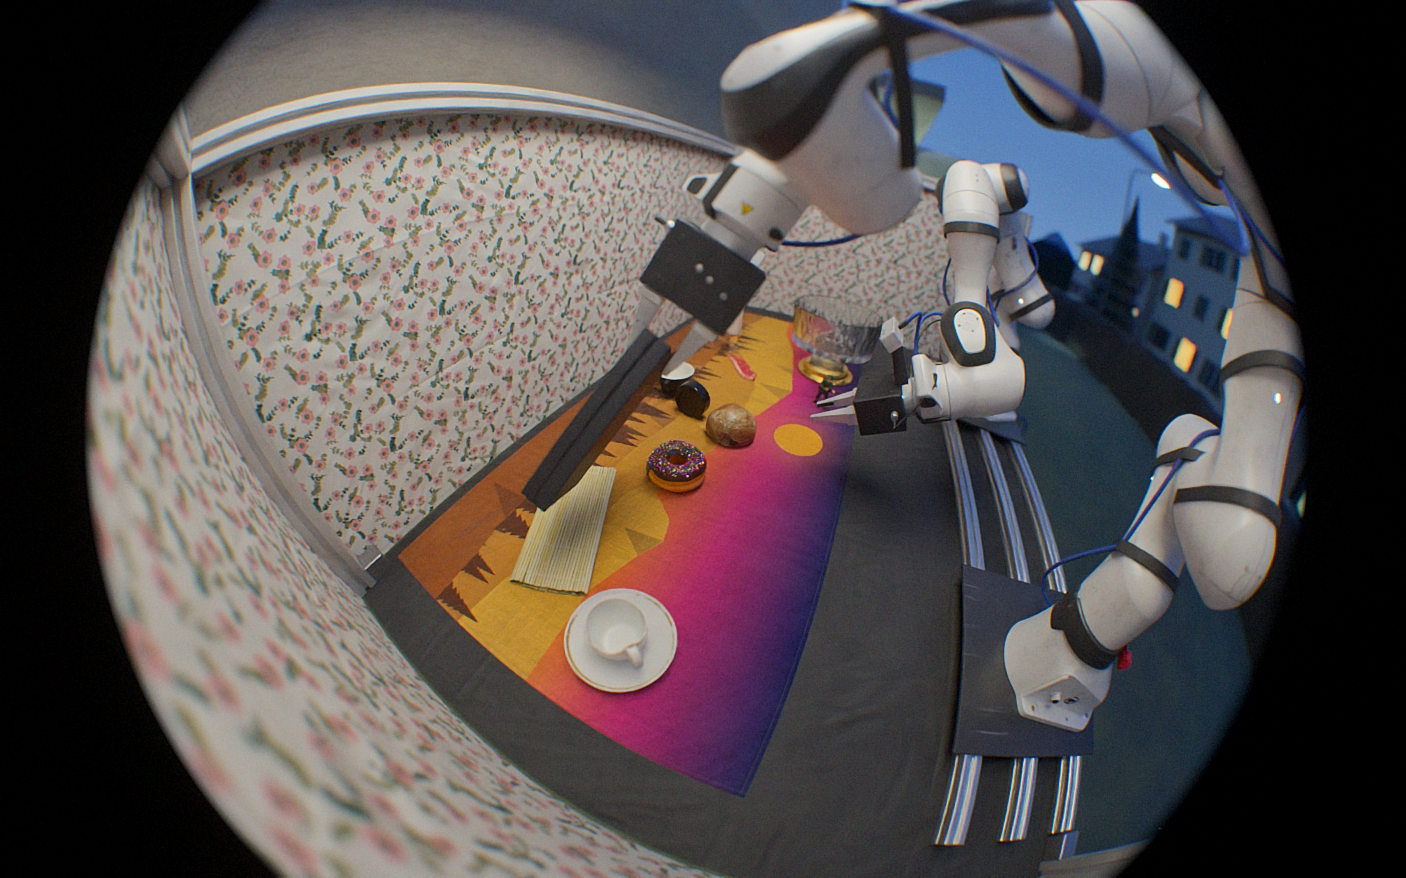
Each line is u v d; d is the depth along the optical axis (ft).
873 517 1.857
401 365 1.321
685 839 0.666
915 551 1.659
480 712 0.938
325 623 0.540
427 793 0.290
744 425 2.222
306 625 0.421
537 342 2.150
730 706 1.085
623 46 2.586
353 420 1.140
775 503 1.927
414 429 1.483
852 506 1.923
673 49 3.228
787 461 2.207
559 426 2.371
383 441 1.319
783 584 1.527
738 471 2.118
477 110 1.048
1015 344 2.233
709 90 4.396
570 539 1.627
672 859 0.599
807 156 0.584
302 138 0.445
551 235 1.915
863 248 3.617
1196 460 0.332
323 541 0.980
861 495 1.993
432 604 1.258
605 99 2.872
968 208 1.349
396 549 1.441
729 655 1.256
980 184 1.298
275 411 0.758
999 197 1.434
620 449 2.219
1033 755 0.600
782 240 1.035
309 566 0.728
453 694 0.964
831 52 0.374
